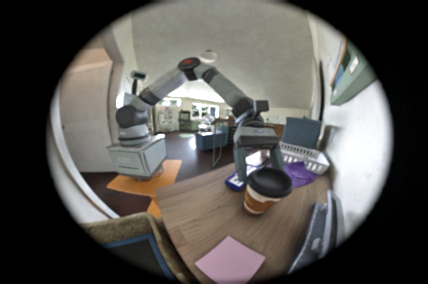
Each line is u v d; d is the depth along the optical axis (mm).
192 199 175
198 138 2382
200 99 5952
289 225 90
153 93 268
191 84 3019
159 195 167
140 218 108
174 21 355
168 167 511
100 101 576
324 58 289
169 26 423
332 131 334
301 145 529
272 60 1179
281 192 92
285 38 530
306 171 255
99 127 660
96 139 663
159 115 4589
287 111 5876
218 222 119
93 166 654
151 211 514
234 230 100
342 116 222
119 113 234
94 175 611
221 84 248
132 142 277
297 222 91
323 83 542
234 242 73
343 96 153
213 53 1078
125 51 467
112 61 439
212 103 6676
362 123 88
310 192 166
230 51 1116
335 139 281
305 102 3340
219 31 623
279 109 6353
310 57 700
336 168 194
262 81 2328
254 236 83
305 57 758
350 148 139
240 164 154
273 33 508
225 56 1293
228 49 1059
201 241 75
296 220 96
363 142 80
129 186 275
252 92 3652
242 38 739
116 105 774
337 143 249
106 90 577
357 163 88
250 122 199
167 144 2585
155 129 4526
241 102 242
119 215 334
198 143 2426
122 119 245
